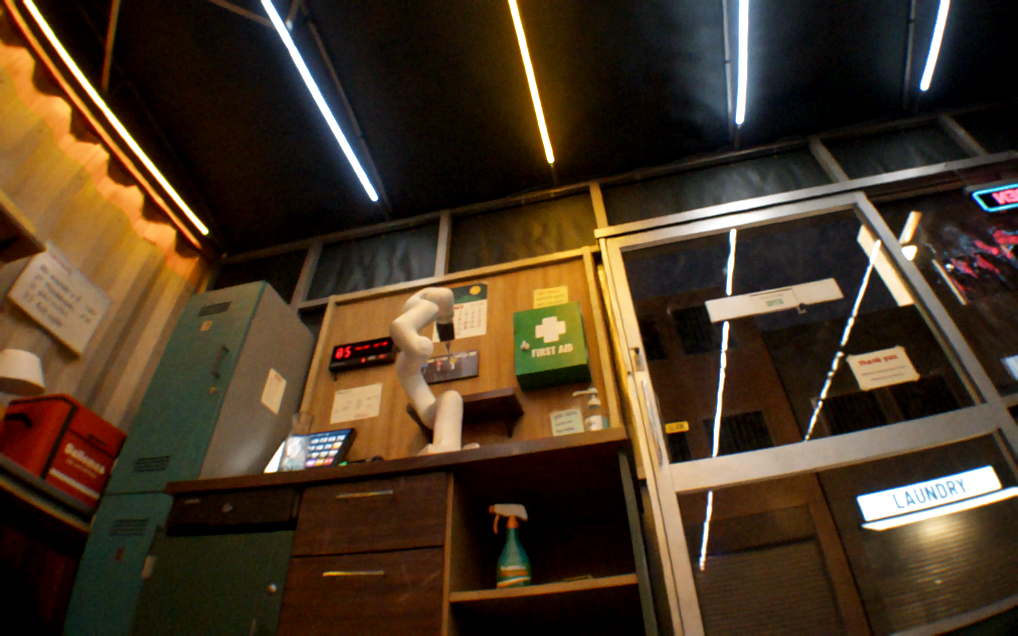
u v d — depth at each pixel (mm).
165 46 2400
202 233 3053
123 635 1233
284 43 2467
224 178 2910
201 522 1313
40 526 1663
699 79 2601
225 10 2290
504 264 2534
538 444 1276
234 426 1779
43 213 2046
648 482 1643
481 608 1188
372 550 1203
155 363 2539
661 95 2611
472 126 2681
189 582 1225
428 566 1153
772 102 2630
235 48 2397
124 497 1545
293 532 1271
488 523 1520
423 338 1683
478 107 2640
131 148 2597
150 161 2649
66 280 2098
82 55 2332
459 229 2869
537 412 1939
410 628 1069
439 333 1879
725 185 2644
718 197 2600
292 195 2915
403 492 1287
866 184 2267
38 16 2014
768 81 2572
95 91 2332
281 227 3074
